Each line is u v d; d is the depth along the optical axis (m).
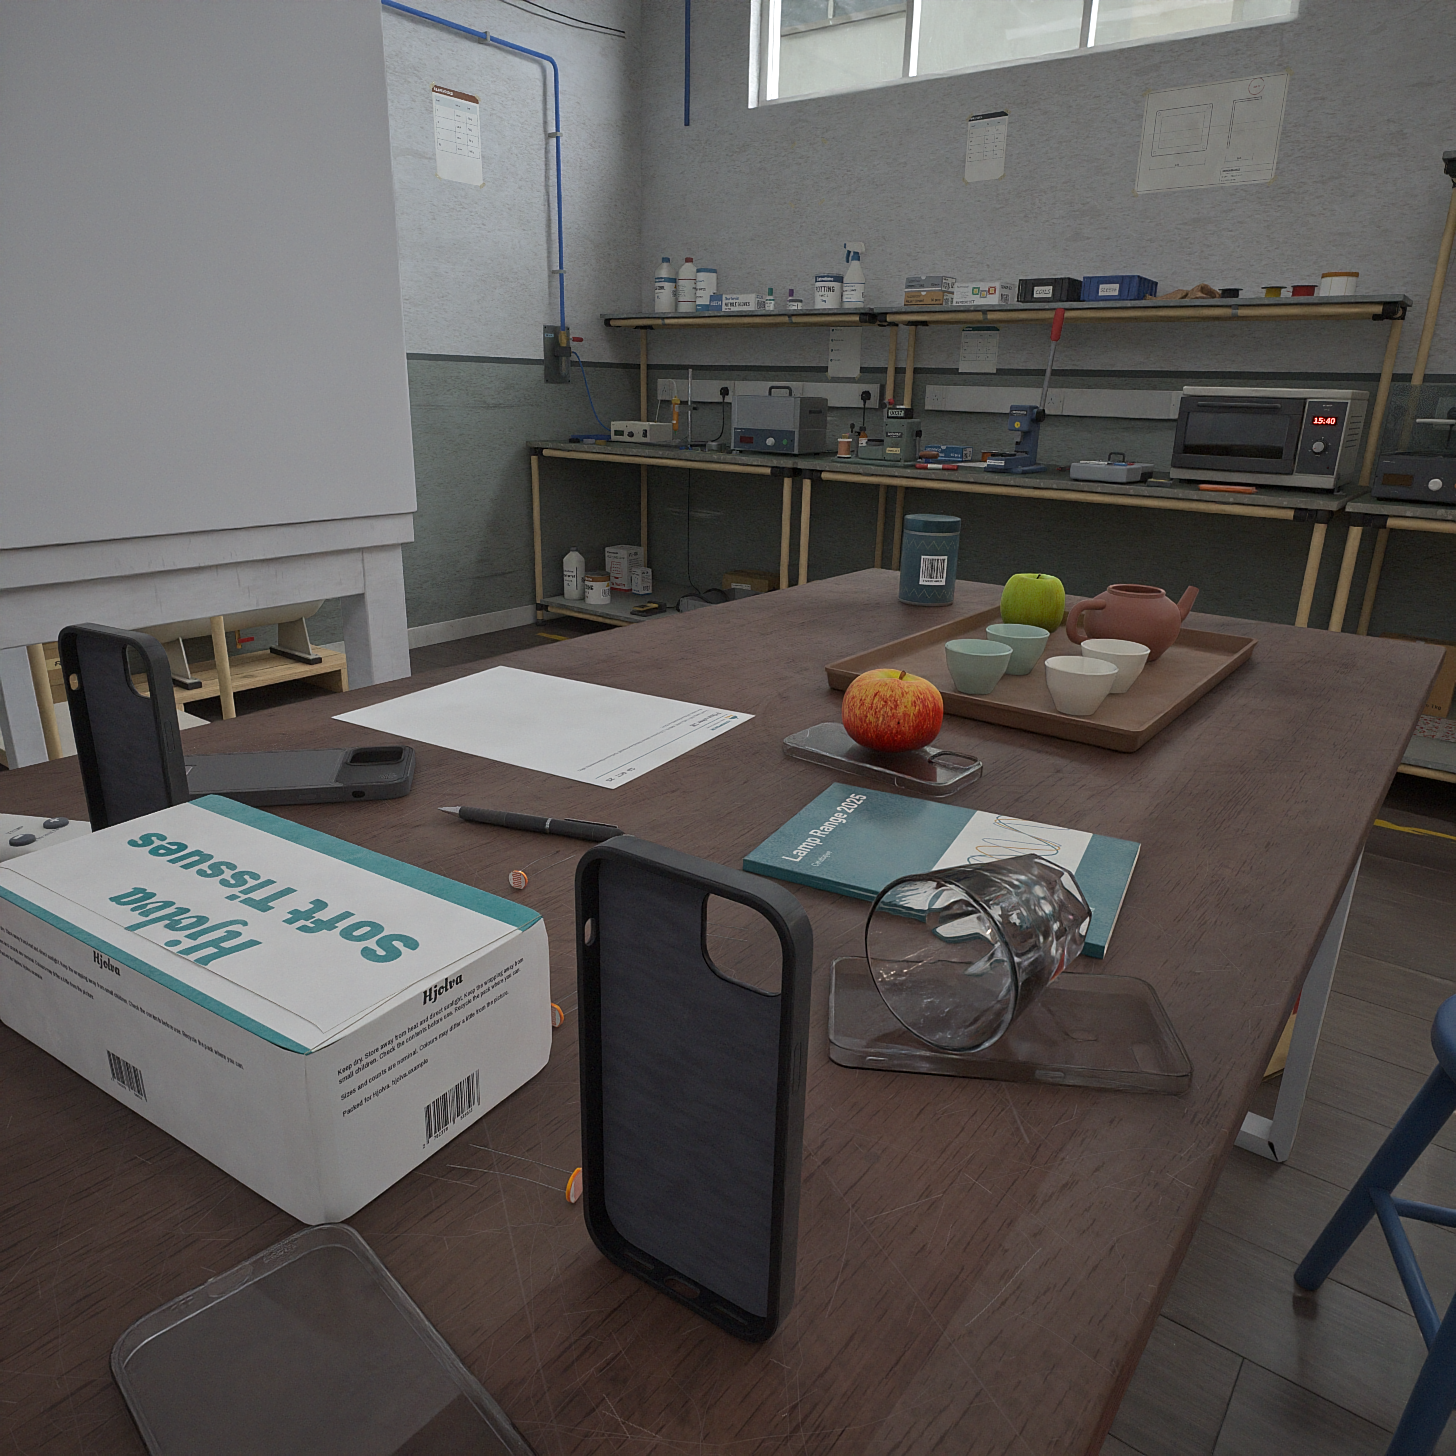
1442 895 2.268
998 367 3.813
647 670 1.059
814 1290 0.336
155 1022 0.376
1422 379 3.015
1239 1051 0.466
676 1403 0.298
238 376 0.918
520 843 0.655
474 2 3.747
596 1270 0.342
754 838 0.672
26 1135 0.395
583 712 0.916
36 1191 0.368
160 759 0.528
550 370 4.377
